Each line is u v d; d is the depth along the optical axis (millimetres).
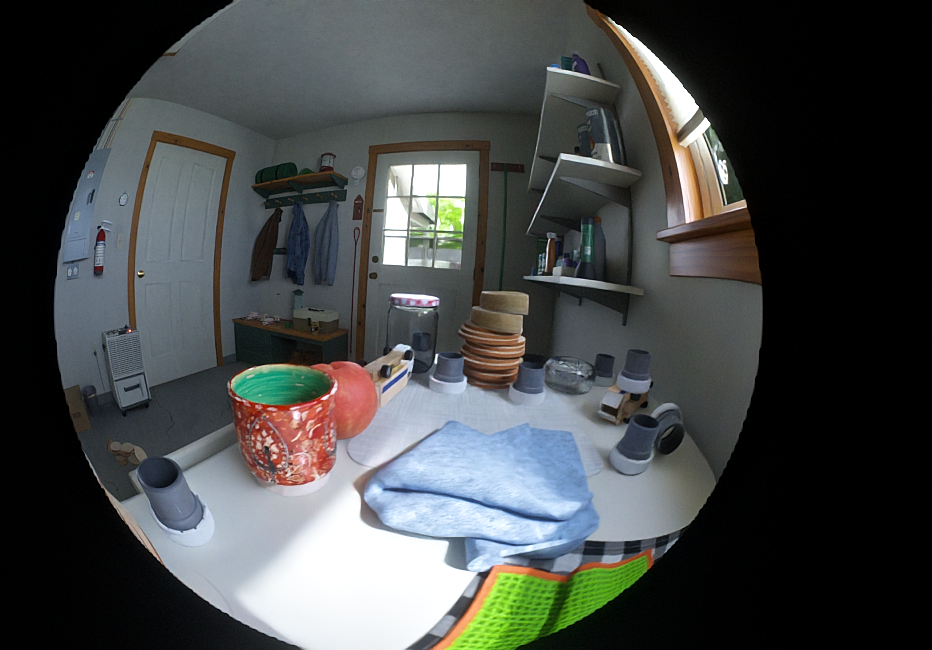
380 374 361
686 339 378
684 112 231
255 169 2593
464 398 402
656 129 383
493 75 1492
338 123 2461
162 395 1646
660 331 503
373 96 1952
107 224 1118
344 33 1098
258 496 174
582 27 532
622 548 103
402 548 147
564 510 134
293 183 2511
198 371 2237
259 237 2645
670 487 146
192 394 1818
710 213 299
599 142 595
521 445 255
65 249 577
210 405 1737
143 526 73
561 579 96
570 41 809
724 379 214
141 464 102
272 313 2957
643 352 315
